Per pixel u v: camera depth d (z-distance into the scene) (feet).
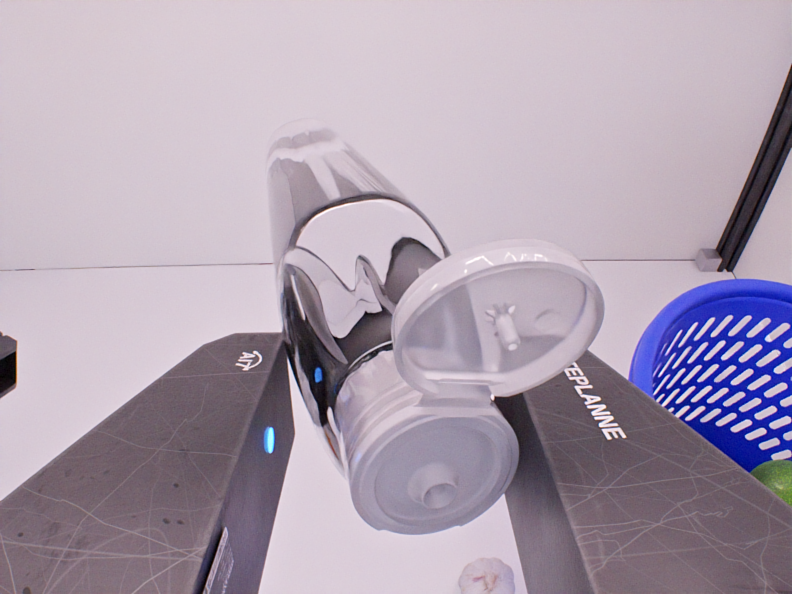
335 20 1.815
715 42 1.837
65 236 2.474
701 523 0.194
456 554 1.652
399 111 2.078
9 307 2.425
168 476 0.219
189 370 0.300
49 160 2.164
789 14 1.724
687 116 2.073
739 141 2.146
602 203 2.398
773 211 2.218
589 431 0.252
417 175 2.290
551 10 1.788
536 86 2.002
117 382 2.122
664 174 2.281
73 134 2.082
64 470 0.217
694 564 0.176
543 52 1.903
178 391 0.280
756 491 0.208
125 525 0.192
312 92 2.012
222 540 0.201
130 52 1.853
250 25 1.814
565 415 0.264
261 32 1.835
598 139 2.164
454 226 2.488
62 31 1.763
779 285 1.281
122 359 2.208
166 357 2.219
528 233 2.521
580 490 0.215
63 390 2.084
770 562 0.172
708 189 2.333
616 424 0.256
